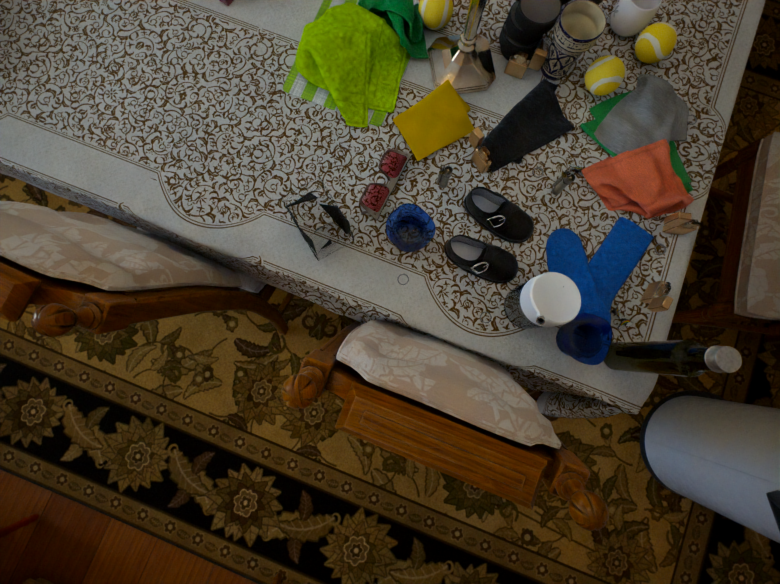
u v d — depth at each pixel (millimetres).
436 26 777
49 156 764
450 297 730
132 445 1412
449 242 700
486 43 787
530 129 772
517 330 723
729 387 1446
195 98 785
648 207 729
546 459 508
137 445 1412
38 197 1540
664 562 1363
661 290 685
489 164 732
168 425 1423
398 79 786
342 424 452
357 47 751
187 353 1458
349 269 737
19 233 544
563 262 734
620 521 1382
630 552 1368
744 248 1077
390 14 765
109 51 799
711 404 1258
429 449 441
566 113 783
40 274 540
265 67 795
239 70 794
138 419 1425
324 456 1409
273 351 1460
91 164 765
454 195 759
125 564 1366
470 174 765
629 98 780
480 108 784
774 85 1616
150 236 934
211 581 1359
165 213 744
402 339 662
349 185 761
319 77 766
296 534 1373
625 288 735
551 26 713
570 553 1367
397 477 1400
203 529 1374
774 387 1447
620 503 1390
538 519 1382
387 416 447
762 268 1022
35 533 1379
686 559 1365
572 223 752
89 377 1445
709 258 1514
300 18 811
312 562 1361
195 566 1366
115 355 1456
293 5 815
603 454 1412
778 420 1024
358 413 448
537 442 505
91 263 554
